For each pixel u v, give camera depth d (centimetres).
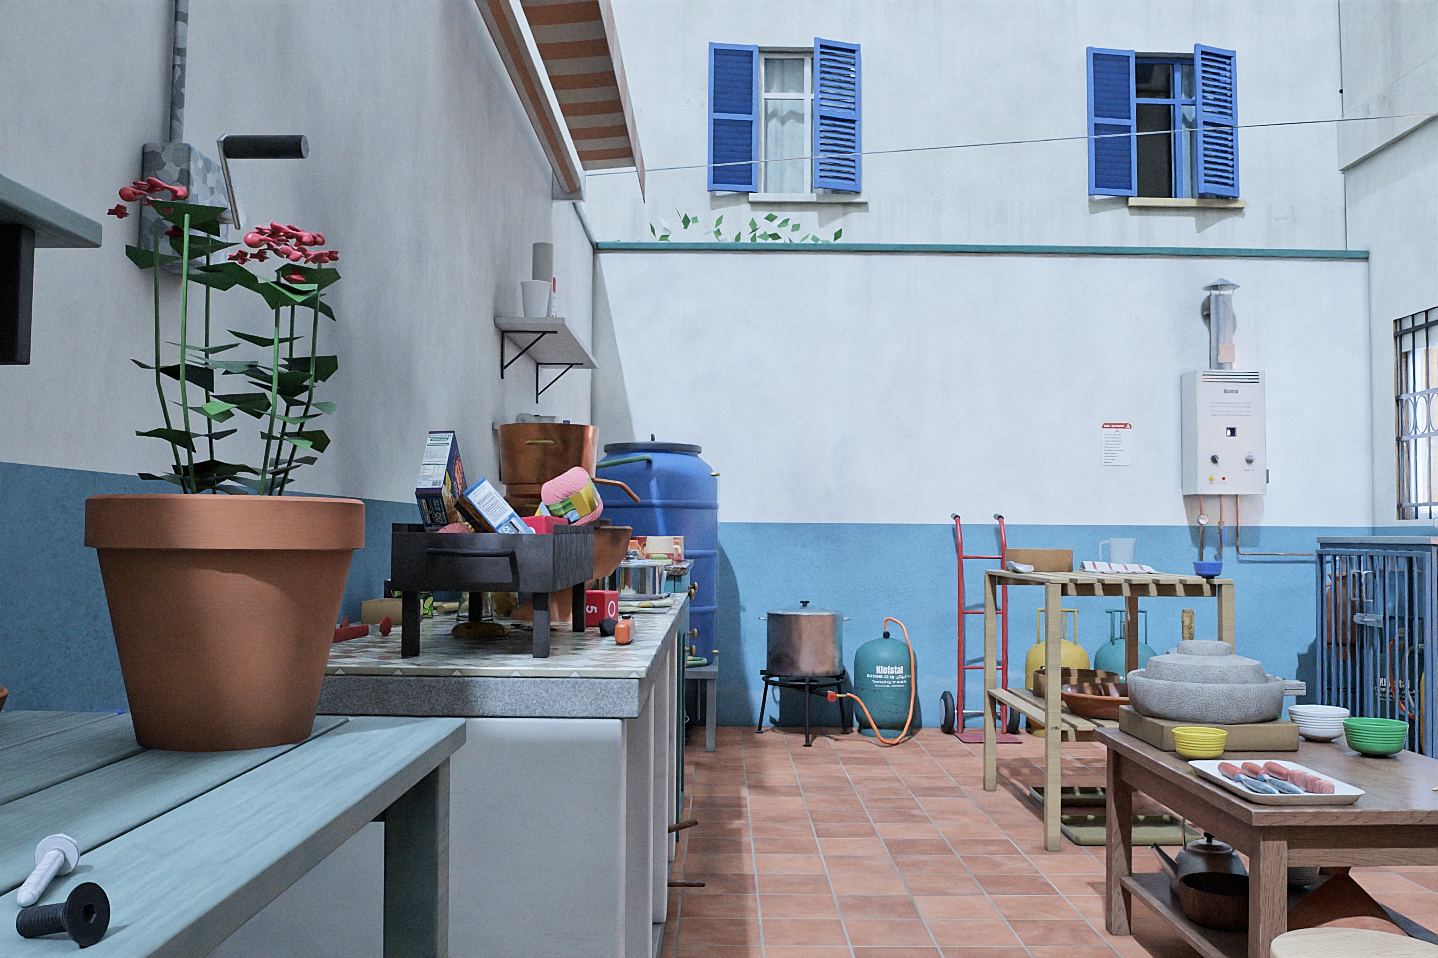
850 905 307.8
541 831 144.6
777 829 387.7
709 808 416.9
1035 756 518.5
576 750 144.9
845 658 597.8
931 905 308.0
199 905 45.1
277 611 77.2
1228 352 587.4
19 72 109.0
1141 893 270.7
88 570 122.8
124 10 128.4
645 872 207.6
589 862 144.4
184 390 76.8
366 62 217.7
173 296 141.8
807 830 386.6
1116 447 601.1
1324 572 543.8
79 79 119.5
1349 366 602.3
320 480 195.6
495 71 341.7
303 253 86.5
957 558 599.5
